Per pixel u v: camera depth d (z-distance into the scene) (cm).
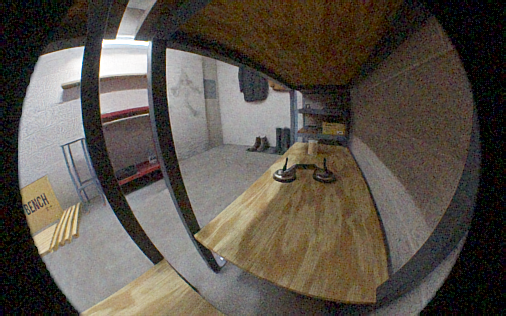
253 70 54.1
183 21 14.9
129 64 101.2
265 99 206.8
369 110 53.4
